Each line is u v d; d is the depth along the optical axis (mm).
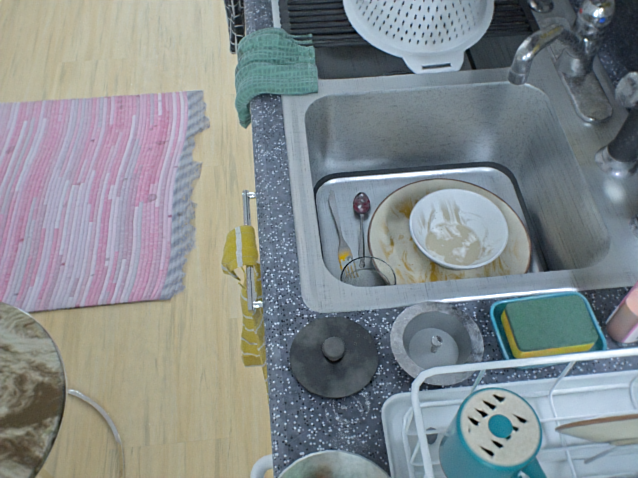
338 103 1043
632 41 1038
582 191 936
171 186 2093
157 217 2023
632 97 818
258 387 1715
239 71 1046
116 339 1793
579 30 980
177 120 2262
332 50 1384
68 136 2217
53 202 2056
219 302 1860
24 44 2502
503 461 580
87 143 2198
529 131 1091
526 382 736
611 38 1099
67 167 2140
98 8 2630
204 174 2133
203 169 2145
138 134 2223
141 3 2650
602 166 935
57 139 2210
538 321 758
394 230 1110
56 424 1171
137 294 1866
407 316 775
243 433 1646
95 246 1961
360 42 1083
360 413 733
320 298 815
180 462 1604
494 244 1042
